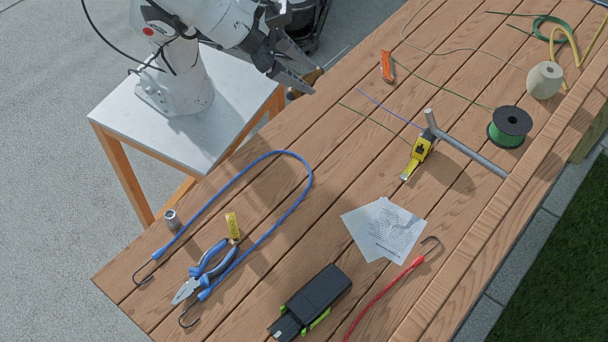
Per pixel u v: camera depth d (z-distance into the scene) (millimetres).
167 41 1169
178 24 852
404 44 1513
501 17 1595
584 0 1655
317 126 1327
